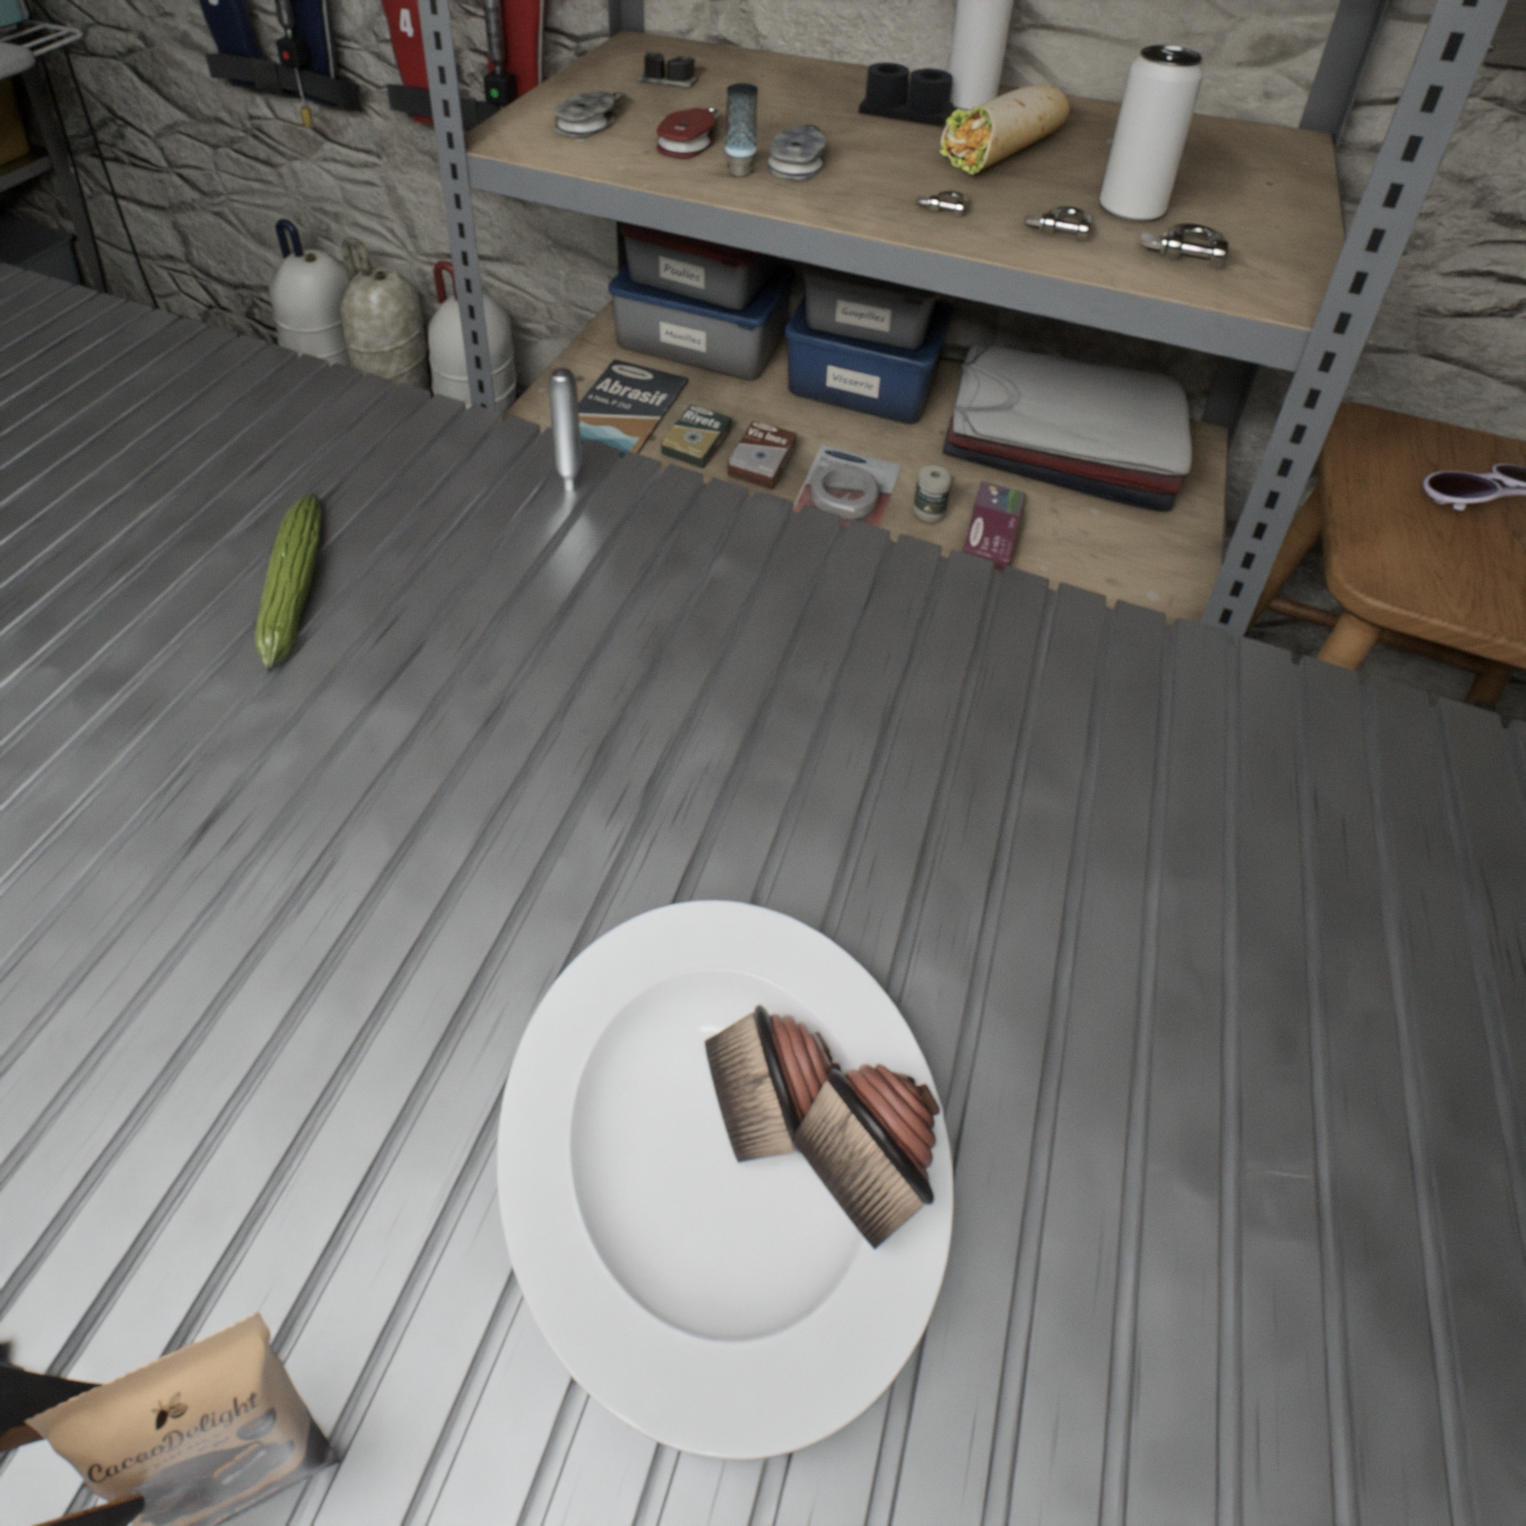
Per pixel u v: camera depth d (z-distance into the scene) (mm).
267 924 671
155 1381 379
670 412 1458
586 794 754
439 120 1169
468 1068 602
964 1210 545
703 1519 458
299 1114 585
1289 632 1528
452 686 831
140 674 835
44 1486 470
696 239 1462
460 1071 601
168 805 740
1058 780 744
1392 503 1112
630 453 1043
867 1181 490
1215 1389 489
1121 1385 499
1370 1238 533
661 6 1488
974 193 1077
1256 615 1428
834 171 1125
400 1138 585
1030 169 1121
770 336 1519
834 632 856
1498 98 1108
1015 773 762
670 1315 500
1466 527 1081
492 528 960
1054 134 1195
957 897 678
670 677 822
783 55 1425
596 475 1017
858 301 1368
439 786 749
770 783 746
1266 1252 530
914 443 1395
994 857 700
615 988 606
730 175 1122
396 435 1072
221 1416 389
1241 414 1358
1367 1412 482
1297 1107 580
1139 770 750
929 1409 485
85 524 981
